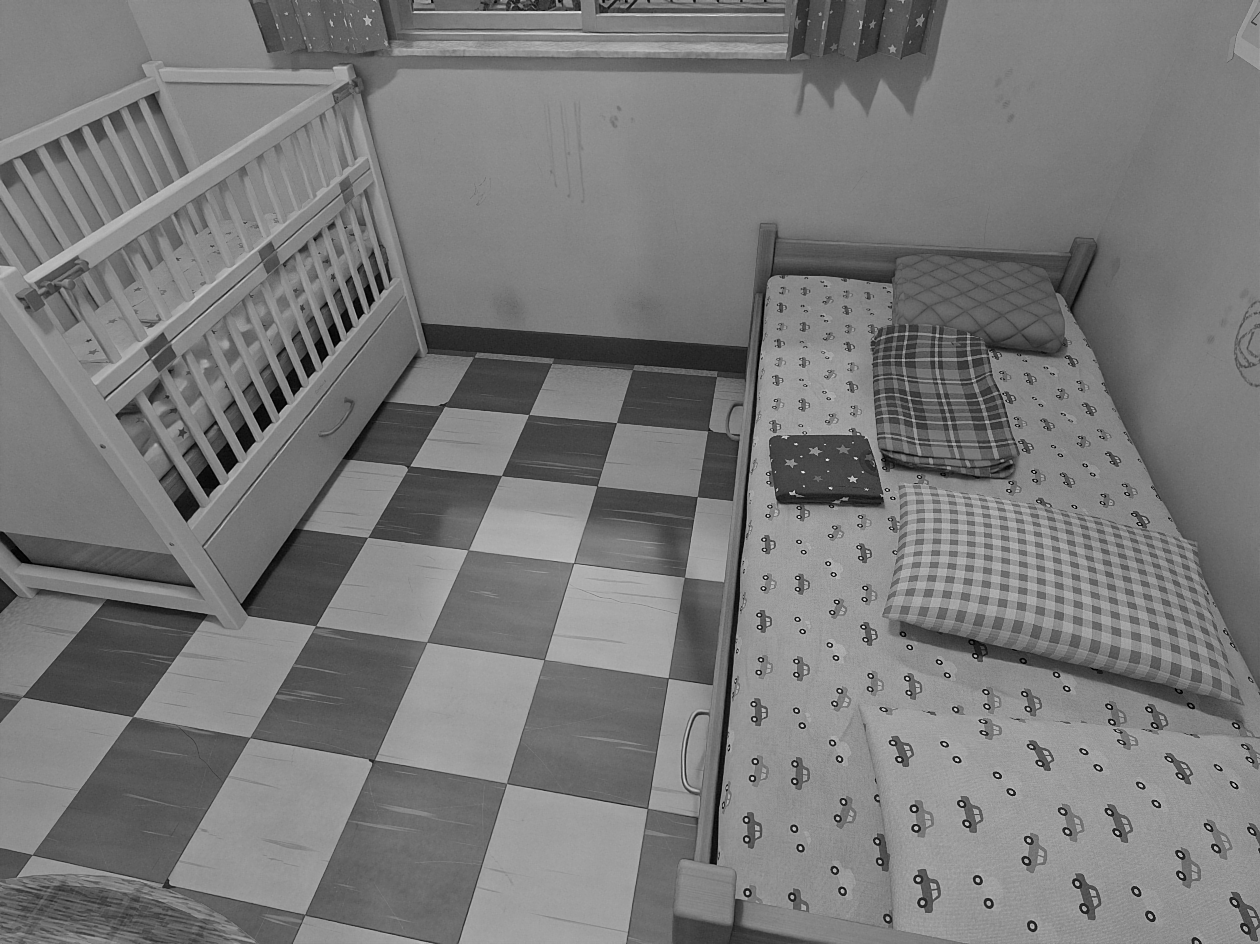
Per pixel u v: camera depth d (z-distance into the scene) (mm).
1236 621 1322
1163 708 1129
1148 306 1729
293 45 1991
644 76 1967
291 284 2059
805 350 1896
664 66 1941
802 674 1198
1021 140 1902
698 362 2552
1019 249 2093
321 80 2070
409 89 2108
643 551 1966
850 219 2125
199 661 1762
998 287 1884
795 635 1257
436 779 1528
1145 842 874
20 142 1784
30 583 1883
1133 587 1172
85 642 1815
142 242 2172
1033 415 1660
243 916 1351
